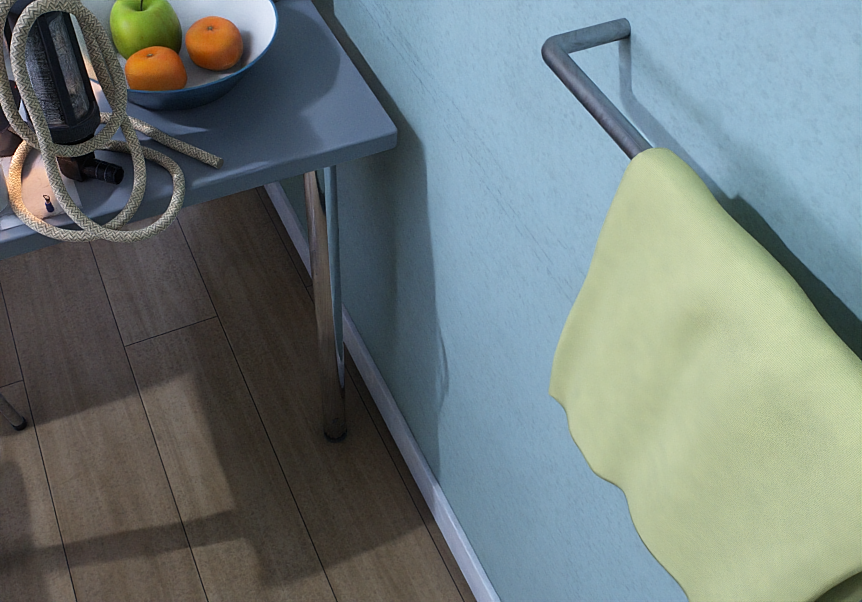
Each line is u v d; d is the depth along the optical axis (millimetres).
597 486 848
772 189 500
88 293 1702
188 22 1029
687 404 511
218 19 966
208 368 1611
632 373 564
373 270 1348
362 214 1304
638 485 607
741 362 447
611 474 643
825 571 443
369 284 1397
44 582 1352
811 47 442
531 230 801
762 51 473
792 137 473
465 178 903
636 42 571
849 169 445
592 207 689
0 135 905
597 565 911
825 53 435
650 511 591
